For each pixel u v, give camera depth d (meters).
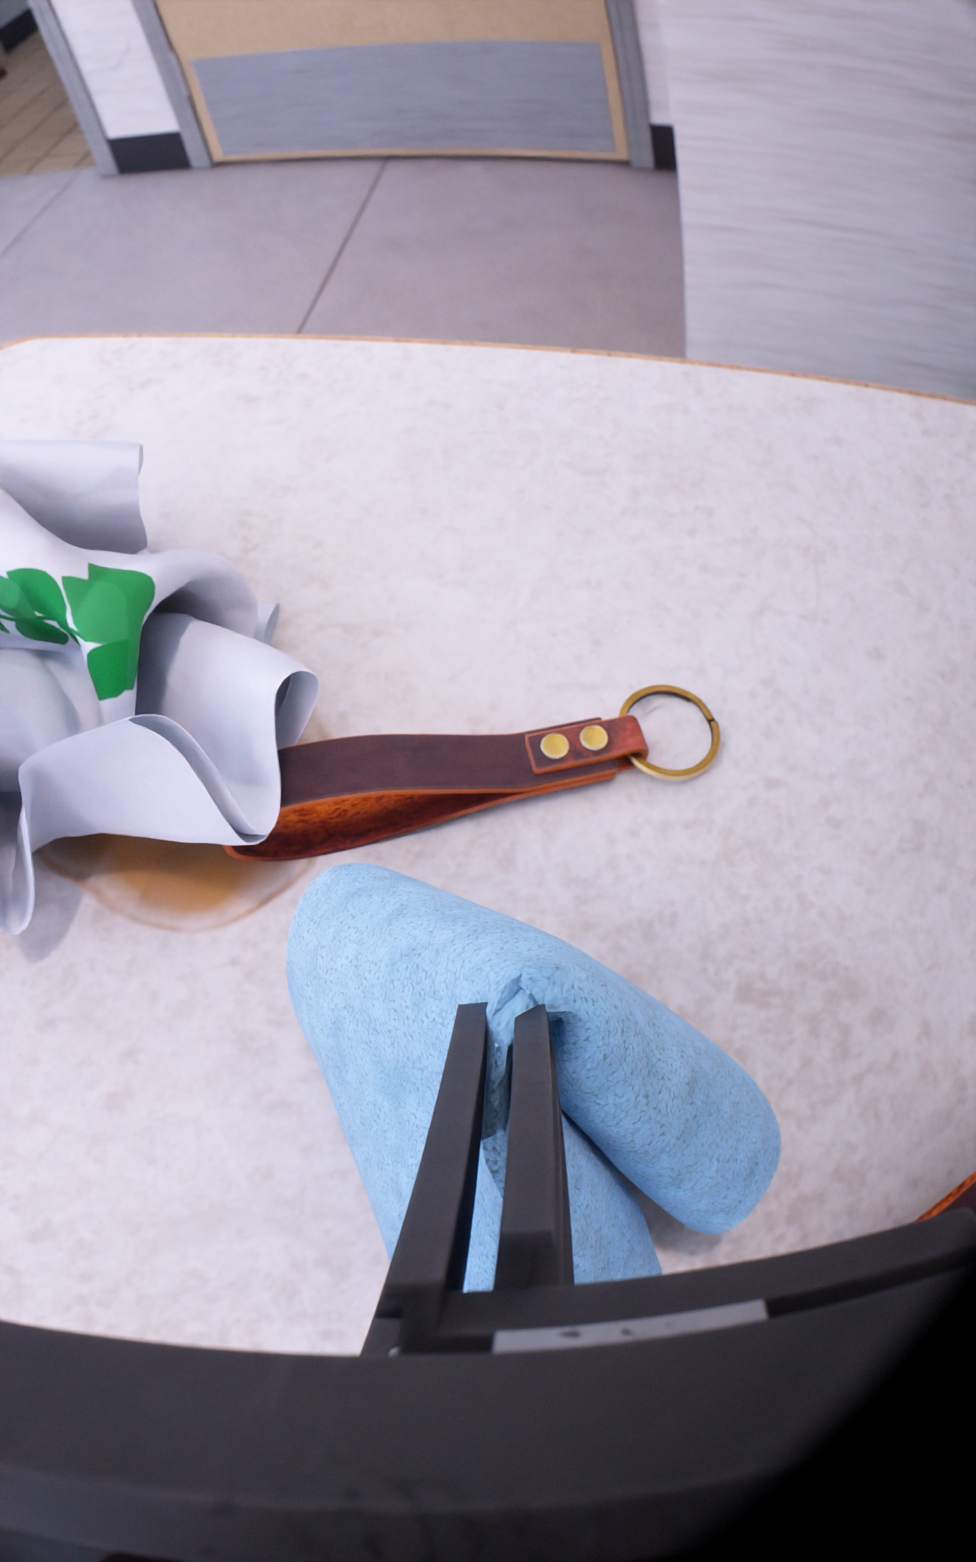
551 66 1.678
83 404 0.456
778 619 0.253
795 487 0.279
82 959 0.278
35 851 0.308
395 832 0.263
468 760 0.255
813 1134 0.161
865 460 0.271
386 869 0.212
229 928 0.268
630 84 1.599
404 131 1.985
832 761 0.218
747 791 0.227
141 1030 0.257
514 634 0.293
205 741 0.277
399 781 0.251
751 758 0.232
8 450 0.315
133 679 0.272
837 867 0.200
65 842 0.306
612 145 1.730
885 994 0.172
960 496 0.242
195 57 2.101
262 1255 0.204
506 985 0.128
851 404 0.288
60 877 0.299
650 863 0.228
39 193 2.550
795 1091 0.171
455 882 0.250
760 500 0.282
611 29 1.565
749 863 0.214
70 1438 0.052
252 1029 0.246
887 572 0.242
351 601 0.327
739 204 0.688
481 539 0.322
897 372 0.686
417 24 1.772
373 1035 0.174
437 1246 0.068
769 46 0.566
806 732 0.228
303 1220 0.206
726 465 0.298
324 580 0.337
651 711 0.256
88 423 0.445
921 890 0.182
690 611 0.270
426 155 2.025
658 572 0.284
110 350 0.478
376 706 0.297
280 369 0.422
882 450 0.269
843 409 0.288
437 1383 0.051
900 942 0.178
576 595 0.292
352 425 0.383
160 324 1.907
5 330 2.103
